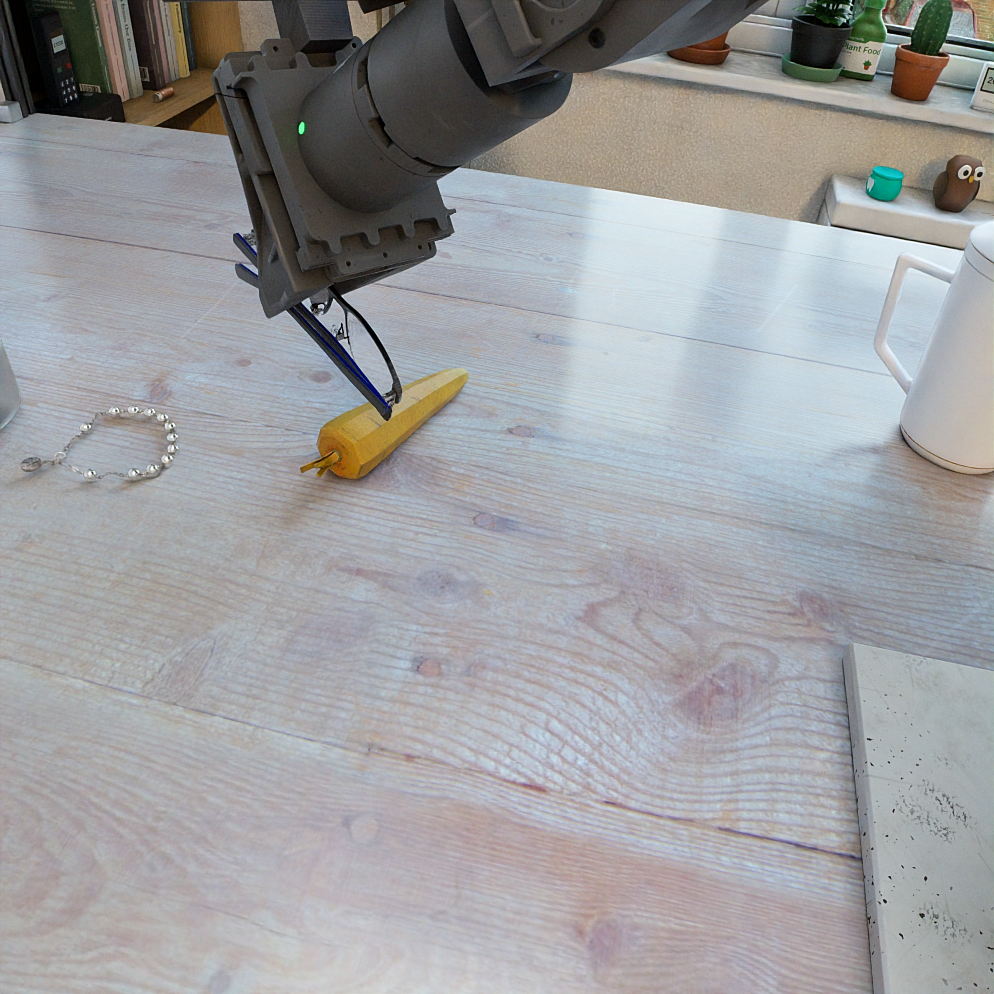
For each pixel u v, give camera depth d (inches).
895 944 10.40
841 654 14.65
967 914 10.73
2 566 14.82
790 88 54.24
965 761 12.57
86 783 11.81
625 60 8.81
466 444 18.47
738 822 12.09
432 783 12.26
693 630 14.85
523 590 15.31
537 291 24.17
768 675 14.19
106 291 22.59
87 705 12.80
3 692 12.84
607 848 11.67
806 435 19.66
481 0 8.84
